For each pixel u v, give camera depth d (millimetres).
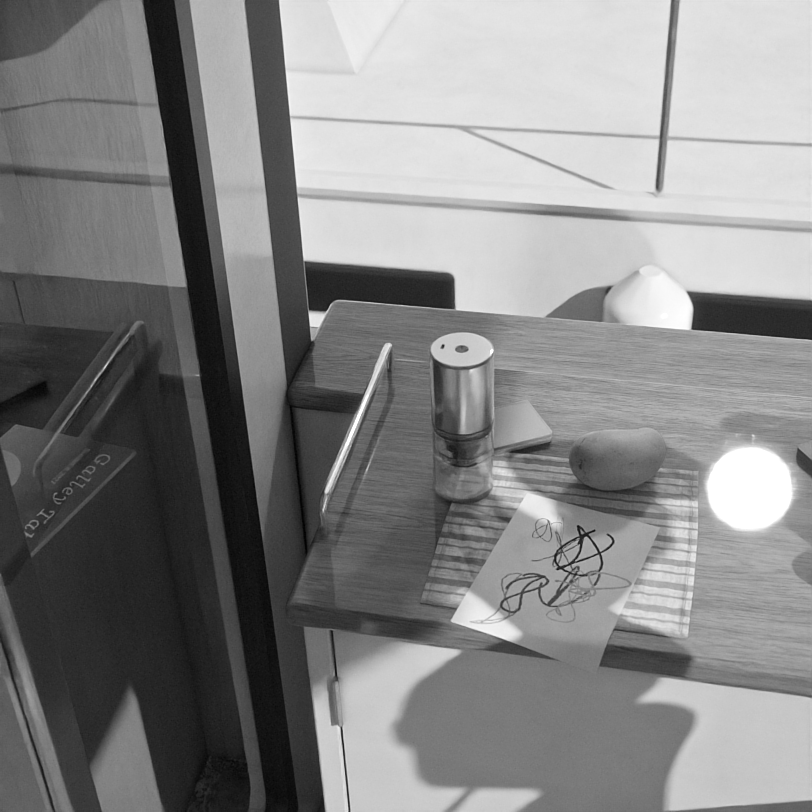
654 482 1436
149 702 1933
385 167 3797
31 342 1710
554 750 1366
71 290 1705
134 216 1616
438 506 1417
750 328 3683
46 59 1514
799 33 4545
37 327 1739
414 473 1464
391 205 3709
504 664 1305
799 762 1298
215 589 1984
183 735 2092
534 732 1356
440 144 3911
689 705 1284
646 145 3859
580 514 1396
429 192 3624
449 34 4648
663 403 1556
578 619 1271
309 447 1777
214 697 2138
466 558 1348
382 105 4160
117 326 1724
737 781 1334
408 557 1353
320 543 1375
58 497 1400
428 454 1491
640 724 1315
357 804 1492
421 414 1554
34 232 1663
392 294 3870
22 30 1499
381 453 1495
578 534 1371
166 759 2027
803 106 4047
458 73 4353
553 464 1468
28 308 1739
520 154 3838
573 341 1779
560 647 1250
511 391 1586
